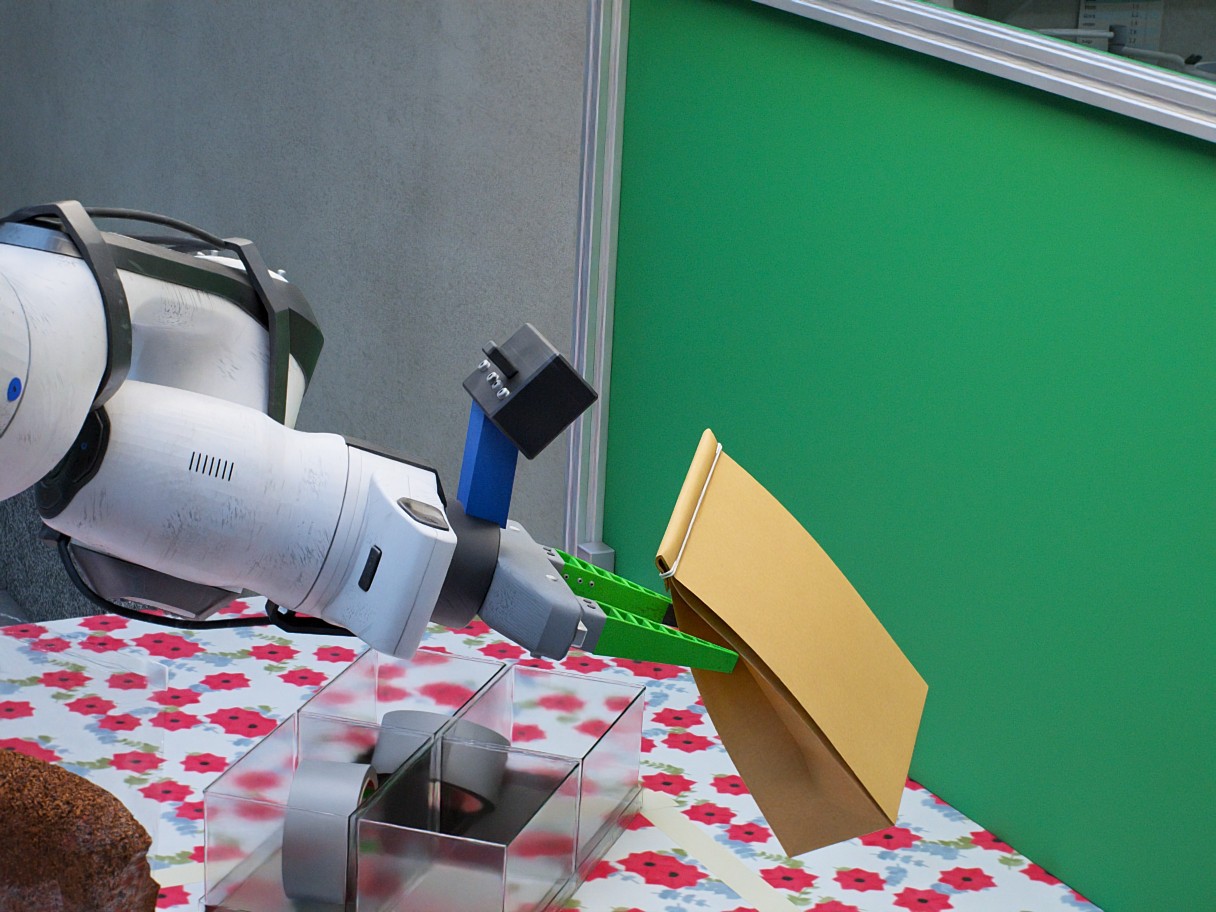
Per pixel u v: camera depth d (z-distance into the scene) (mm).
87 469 1381
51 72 4802
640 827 2310
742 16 2557
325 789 2107
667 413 2745
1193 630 2081
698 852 2271
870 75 2386
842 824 1538
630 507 2829
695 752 2460
